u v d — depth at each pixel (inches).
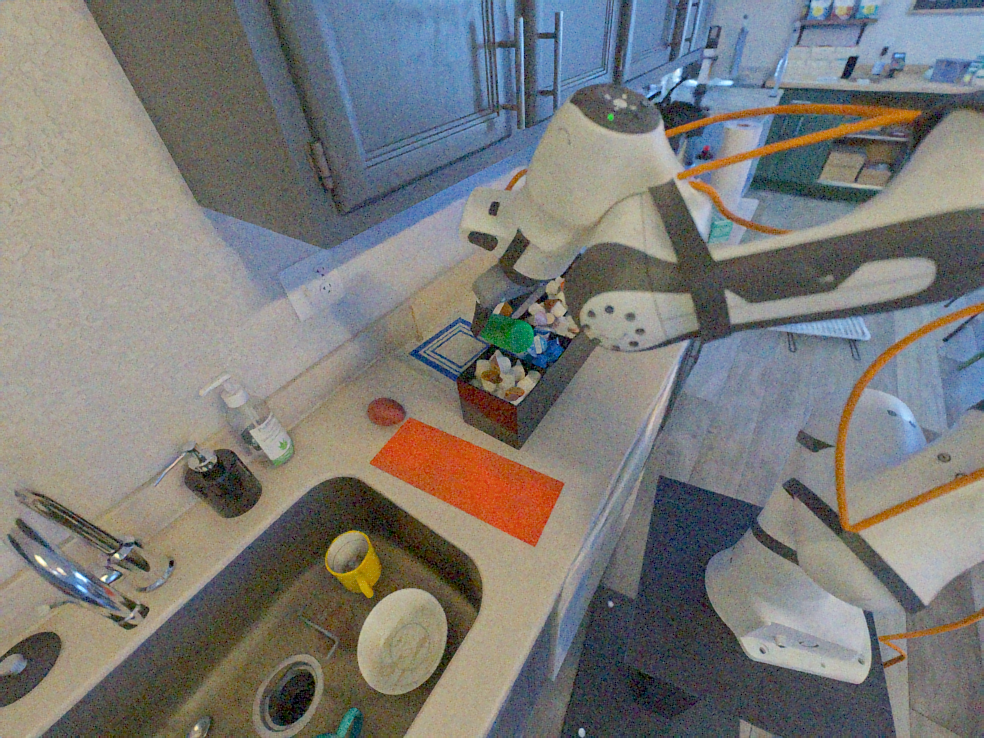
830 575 14.54
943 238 8.36
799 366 85.86
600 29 31.42
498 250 16.79
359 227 19.77
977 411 13.68
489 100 23.64
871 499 14.38
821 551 14.68
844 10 127.68
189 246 24.41
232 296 27.42
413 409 34.86
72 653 22.73
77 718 21.73
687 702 38.95
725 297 10.63
